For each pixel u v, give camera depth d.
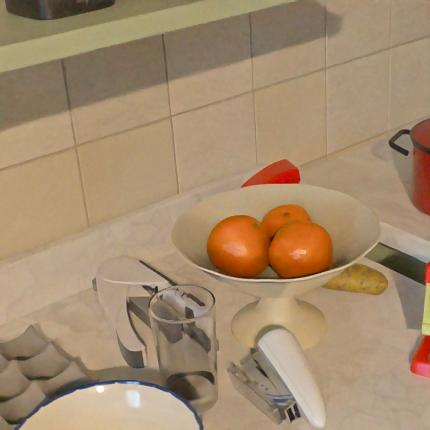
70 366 0.874
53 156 1.007
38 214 1.021
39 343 0.935
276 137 1.237
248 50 1.146
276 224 0.931
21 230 1.013
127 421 0.777
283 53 1.189
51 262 1.020
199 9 0.755
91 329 0.984
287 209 0.951
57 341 0.966
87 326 0.990
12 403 0.836
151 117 1.080
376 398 0.830
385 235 1.096
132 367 0.906
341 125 1.320
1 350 0.919
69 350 0.947
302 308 0.952
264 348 0.834
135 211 1.092
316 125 1.283
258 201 0.997
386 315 0.965
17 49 0.657
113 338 0.963
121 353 0.927
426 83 1.422
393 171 1.247
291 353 0.817
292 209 0.949
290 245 0.844
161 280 1.015
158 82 1.068
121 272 1.040
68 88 0.990
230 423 0.812
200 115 1.131
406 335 0.925
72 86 0.991
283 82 1.211
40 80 0.962
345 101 1.307
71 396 0.765
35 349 0.937
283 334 0.839
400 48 1.348
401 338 0.921
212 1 0.761
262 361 0.841
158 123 1.090
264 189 1.002
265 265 0.889
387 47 1.327
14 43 0.656
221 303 1.015
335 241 0.939
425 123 1.135
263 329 0.927
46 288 1.028
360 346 0.913
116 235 1.069
